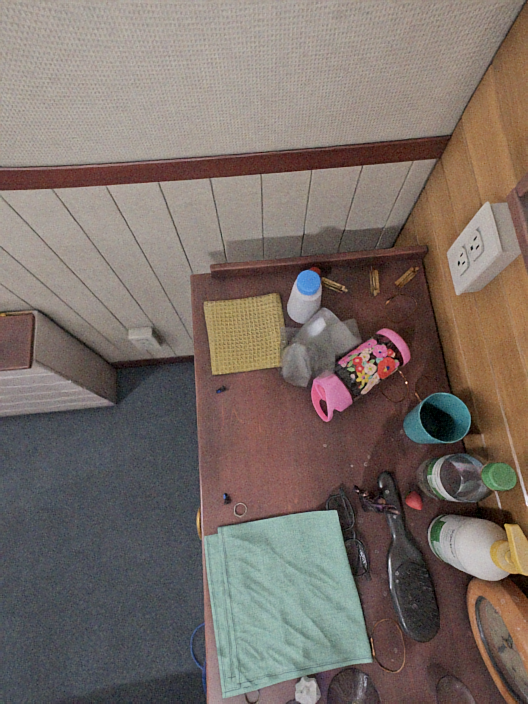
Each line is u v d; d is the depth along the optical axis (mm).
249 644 610
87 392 1344
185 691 1328
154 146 617
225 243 870
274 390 716
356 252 756
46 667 1351
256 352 729
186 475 1501
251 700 597
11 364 1016
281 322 740
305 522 654
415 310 757
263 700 597
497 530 539
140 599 1395
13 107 551
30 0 460
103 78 519
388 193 769
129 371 1607
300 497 668
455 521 587
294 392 715
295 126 606
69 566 1422
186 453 1522
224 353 727
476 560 527
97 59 500
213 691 600
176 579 1410
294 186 726
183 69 514
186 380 1597
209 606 627
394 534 638
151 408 1568
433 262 748
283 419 702
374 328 748
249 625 616
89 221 766
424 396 714
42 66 508
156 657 1351
